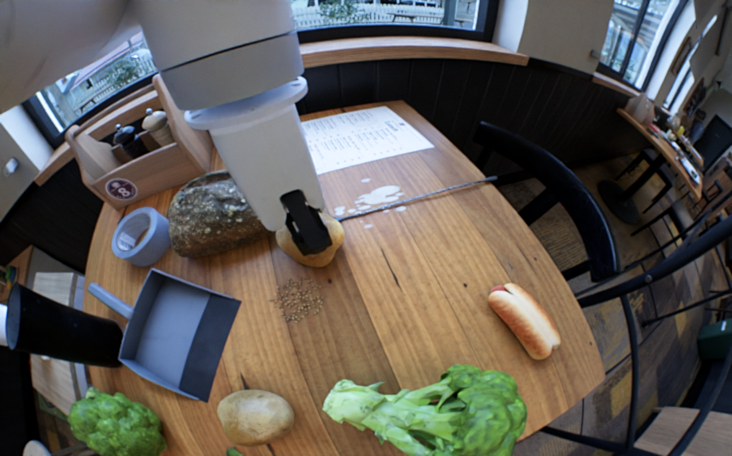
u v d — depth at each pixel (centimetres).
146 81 41.3
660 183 137.9
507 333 23.6
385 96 61.0
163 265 30.4
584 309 84.0
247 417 14.7
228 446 15.0
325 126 48.8
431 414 13.9
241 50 7.1
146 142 40.0
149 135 39.0
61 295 22.7
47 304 11.0
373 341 24.4
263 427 14.3
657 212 114.8
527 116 81.4
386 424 13.8
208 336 24.1
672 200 122.7
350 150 43.3
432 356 22.9
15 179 22.5
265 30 6.9
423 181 38.2
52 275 25.0
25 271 35.7
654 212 115.1
